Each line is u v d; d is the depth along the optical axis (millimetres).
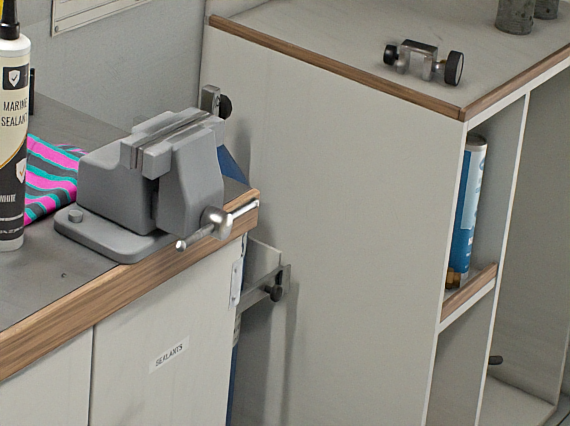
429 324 2654
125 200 1771
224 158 2676
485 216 2837
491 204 2823
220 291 1961
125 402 1835
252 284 2704
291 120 2733
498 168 2796
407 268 2655
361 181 2671
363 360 2760
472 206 2775
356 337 2758
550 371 3373
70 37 2483
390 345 2716
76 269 1719
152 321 1839
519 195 3317
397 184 2627
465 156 2740
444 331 2953
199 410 1997
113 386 1803
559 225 3275
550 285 3323
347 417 2814
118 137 2049
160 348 1872
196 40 2802
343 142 2675
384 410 2758
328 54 2733
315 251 2769
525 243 3336
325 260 2760
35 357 1630
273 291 2706
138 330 1818
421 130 2572
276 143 2766
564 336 3331
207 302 1940
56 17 2432
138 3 2611
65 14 2450
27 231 1786
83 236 1763
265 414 2935
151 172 1694
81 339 1720
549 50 2884
